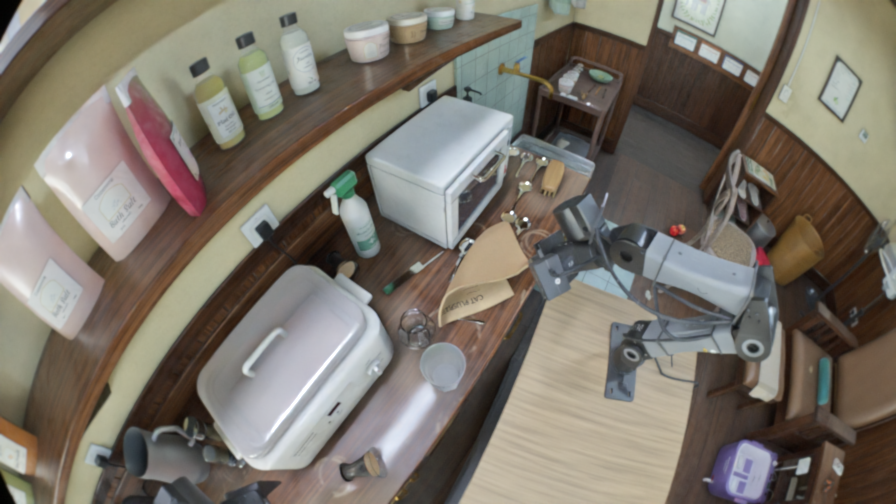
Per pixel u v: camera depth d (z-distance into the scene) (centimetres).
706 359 146.0
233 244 58.4
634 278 178.2
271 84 37.3
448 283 78.8
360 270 80.7
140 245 27.5
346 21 54.3
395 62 50.7
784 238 159.4
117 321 21.3
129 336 22.4
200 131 40.2
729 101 226.8
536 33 139.5
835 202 119.8
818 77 82.2
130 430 32.6
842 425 54.1
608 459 53.1
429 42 57.3
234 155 36.3
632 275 179.0
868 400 46.1
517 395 62.1
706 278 34.3
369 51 49.2
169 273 26.6
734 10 152.7
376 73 48.0
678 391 60.0
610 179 228.0
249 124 41.0
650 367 64.1
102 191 19.6
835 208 121.9
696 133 279.5
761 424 116.4
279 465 42.0
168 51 26.4
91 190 18.0
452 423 121.4
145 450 35.7
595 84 178.6
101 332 20.1
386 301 75.8
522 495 50.1
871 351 58.3
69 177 14.4
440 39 58.4
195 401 57.2
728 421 122.7
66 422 11.5
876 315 79.8
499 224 83.7
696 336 39.7
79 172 15.6
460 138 74.3
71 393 14.2
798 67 91.3
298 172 67.0
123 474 32.6
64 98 12.2
